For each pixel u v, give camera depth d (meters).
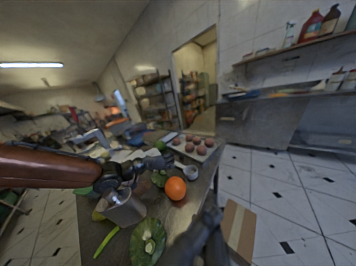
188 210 0.265
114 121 1.023
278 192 0.926
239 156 1.467
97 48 2.548
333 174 0.944
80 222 0.302
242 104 1.239
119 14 1.747
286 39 0.923
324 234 0.635
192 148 0.474
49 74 3.129
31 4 1.204
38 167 0.147
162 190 0.340
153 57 2.252
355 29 0.679
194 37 1.599
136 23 2.050
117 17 1.799
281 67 1.181
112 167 0.247
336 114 1.102
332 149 0.959
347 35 0.797
